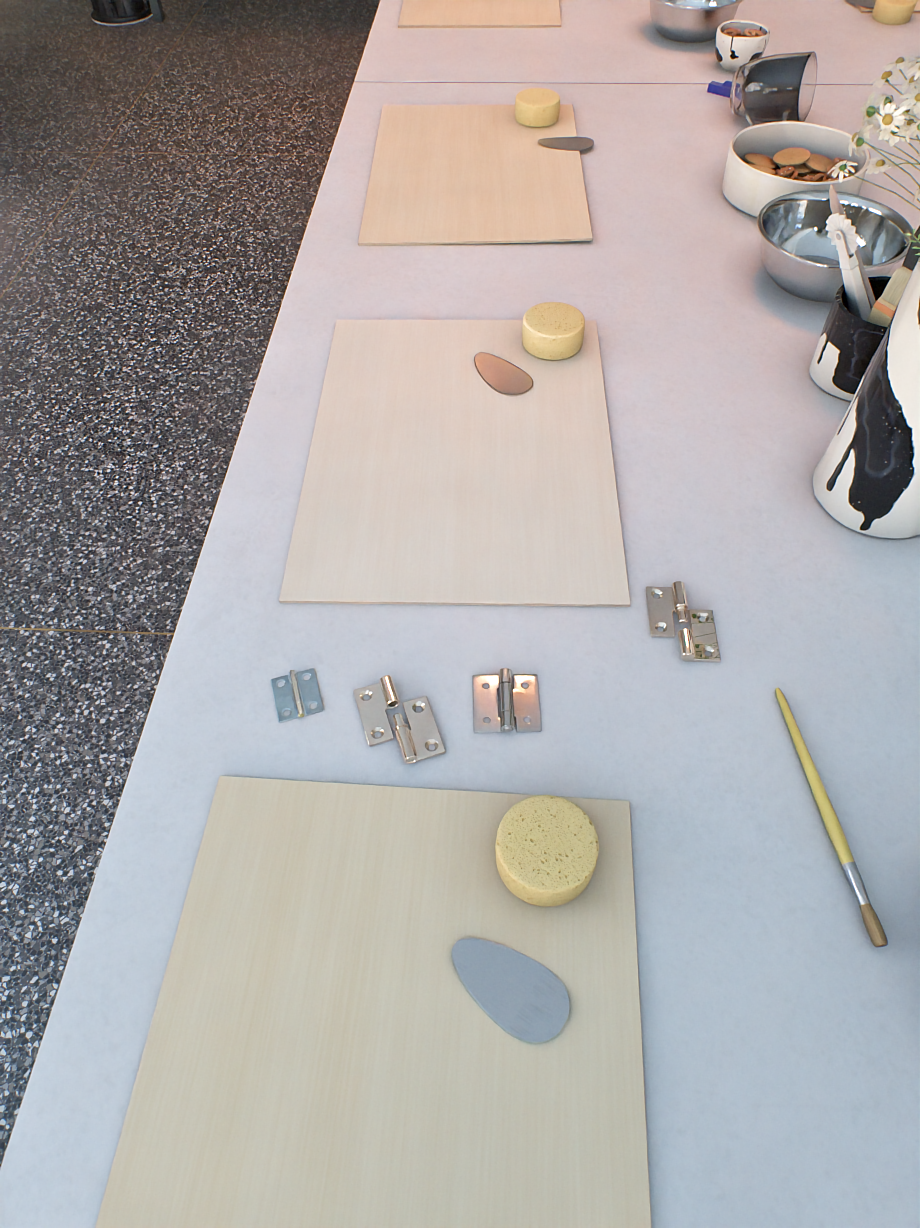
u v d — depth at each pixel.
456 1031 0.482
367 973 0.502
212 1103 0.462
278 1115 0.458
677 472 0.769
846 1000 0.493
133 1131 0.455
